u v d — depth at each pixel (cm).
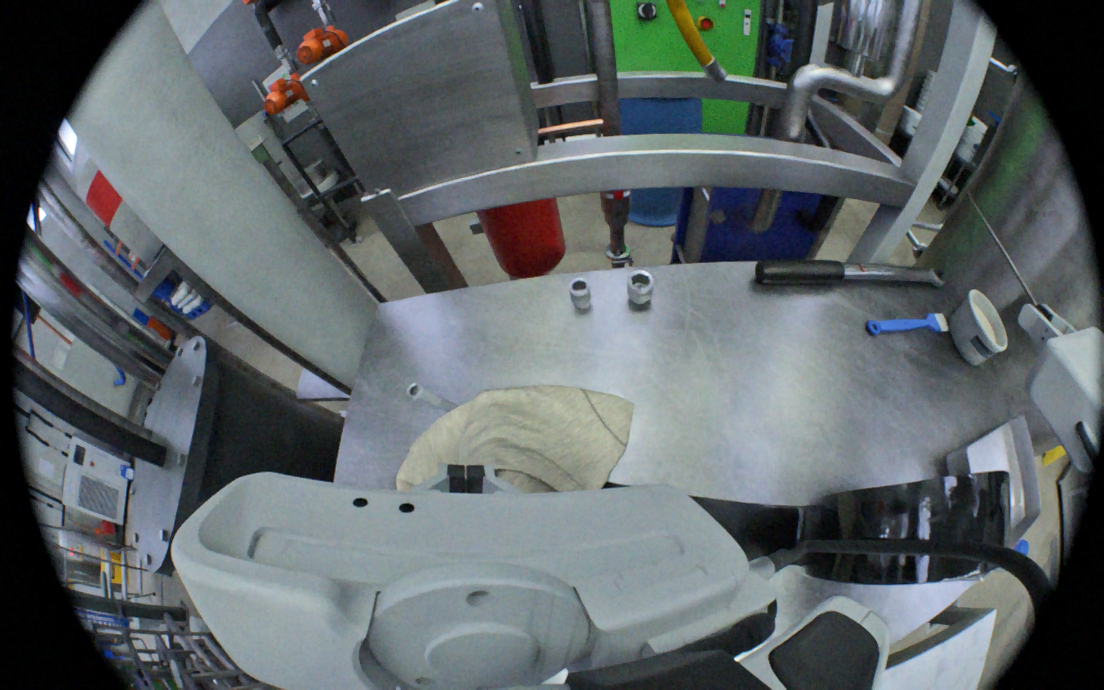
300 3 73.6
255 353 180.8
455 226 193.8
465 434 23.6
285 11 73.3
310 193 178.1
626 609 6.5
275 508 7.2
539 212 56.2
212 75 82.6
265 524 6.3
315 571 5.8
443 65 19.3
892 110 89.5
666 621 6.5
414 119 23.7
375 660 5.1
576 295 29.9
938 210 142.5
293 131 162.0
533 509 11.2
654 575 7.8
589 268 154.8
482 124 25.2
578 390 26.7
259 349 181.6
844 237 141.1
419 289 169.7
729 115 134.9
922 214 142.3
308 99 124.9
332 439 46.0
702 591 7.0
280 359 169.3
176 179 12.7
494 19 16.0
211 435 21.6
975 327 16.6
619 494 13.0
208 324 238.5
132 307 201.0
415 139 25.7
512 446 19.9
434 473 23.0
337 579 5.6
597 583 7.4
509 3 19.1
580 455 23.5
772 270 27.8
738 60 103.6
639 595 7.0
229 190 19.1
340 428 52.8
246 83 106.8
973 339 17.2
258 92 118.9
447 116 24.0
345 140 24.0
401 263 186.0
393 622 5.1
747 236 52.2
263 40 84.1
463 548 8.3
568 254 162.0
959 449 14.3
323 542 6.9
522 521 10.3
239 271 24.3
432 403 29.1
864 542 7.6
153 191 11.0
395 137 25.1
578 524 10.5
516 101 23.3
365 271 191.4
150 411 23.7
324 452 41.8
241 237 22.6
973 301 18.5
